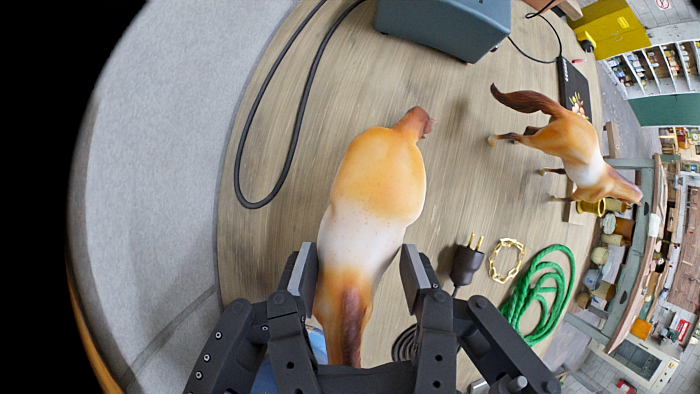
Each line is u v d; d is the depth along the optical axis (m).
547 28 0.232
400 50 0.184
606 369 2.071
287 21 0.129
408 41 0.184
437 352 0.057
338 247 0.096
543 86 0.250
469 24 0.132
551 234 0.304
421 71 0.198
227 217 0.165
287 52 0.145
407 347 0.256
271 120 0.162
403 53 0.186
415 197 0.100
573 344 2.096
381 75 0.187
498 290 0.289
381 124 0.200
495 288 0.286
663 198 0.790
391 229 0.099
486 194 0.251
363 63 0.177
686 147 1.979
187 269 0.110
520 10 0.209
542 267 0.297
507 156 0.251
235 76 0.112
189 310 0.108
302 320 0.073
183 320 0.094
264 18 0.094
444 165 0.228
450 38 0.162
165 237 0.078
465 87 0.216
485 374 0.073
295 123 0.172
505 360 0.063
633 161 0.902
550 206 0.292
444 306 0.080
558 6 0.215
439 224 0.240
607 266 1.462
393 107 0.199
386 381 0.051
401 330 0.254
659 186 0.696
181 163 0.086
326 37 0.150
